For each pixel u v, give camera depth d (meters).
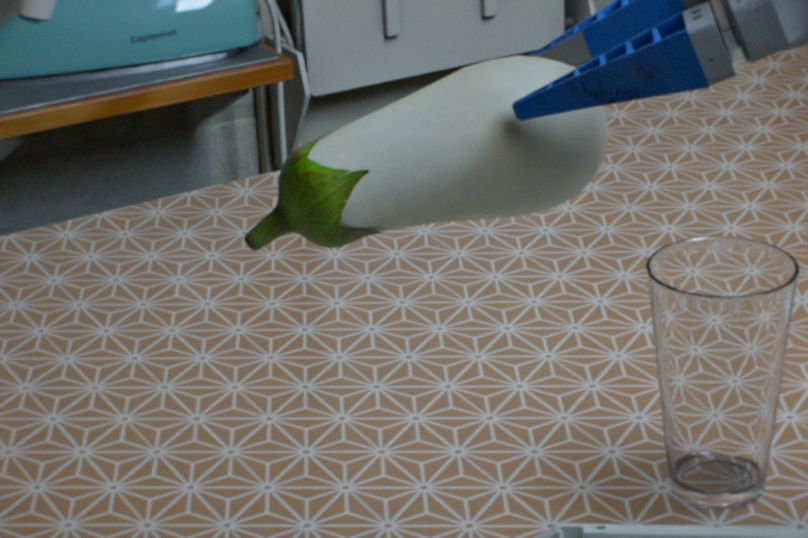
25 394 1.399
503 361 1.414
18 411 1.376
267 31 2.144
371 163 0.912
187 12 1.940
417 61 2.177
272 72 1.957
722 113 1.860
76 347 1.464
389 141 0.914
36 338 1.481
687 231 1.612
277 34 2.040
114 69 1.928
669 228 1.619
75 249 1.631
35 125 1.859
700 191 1.688
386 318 1.487
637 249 1.583
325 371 1.412
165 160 2.161
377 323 1.480
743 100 1.890
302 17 2.096
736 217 1.634
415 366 1.413
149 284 1.561
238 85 1.944
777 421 1.318
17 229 2.108
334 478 1.274
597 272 1.546
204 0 1.946
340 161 0.913
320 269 1.574
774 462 1.269
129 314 1.512
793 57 2.000
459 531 1.209
